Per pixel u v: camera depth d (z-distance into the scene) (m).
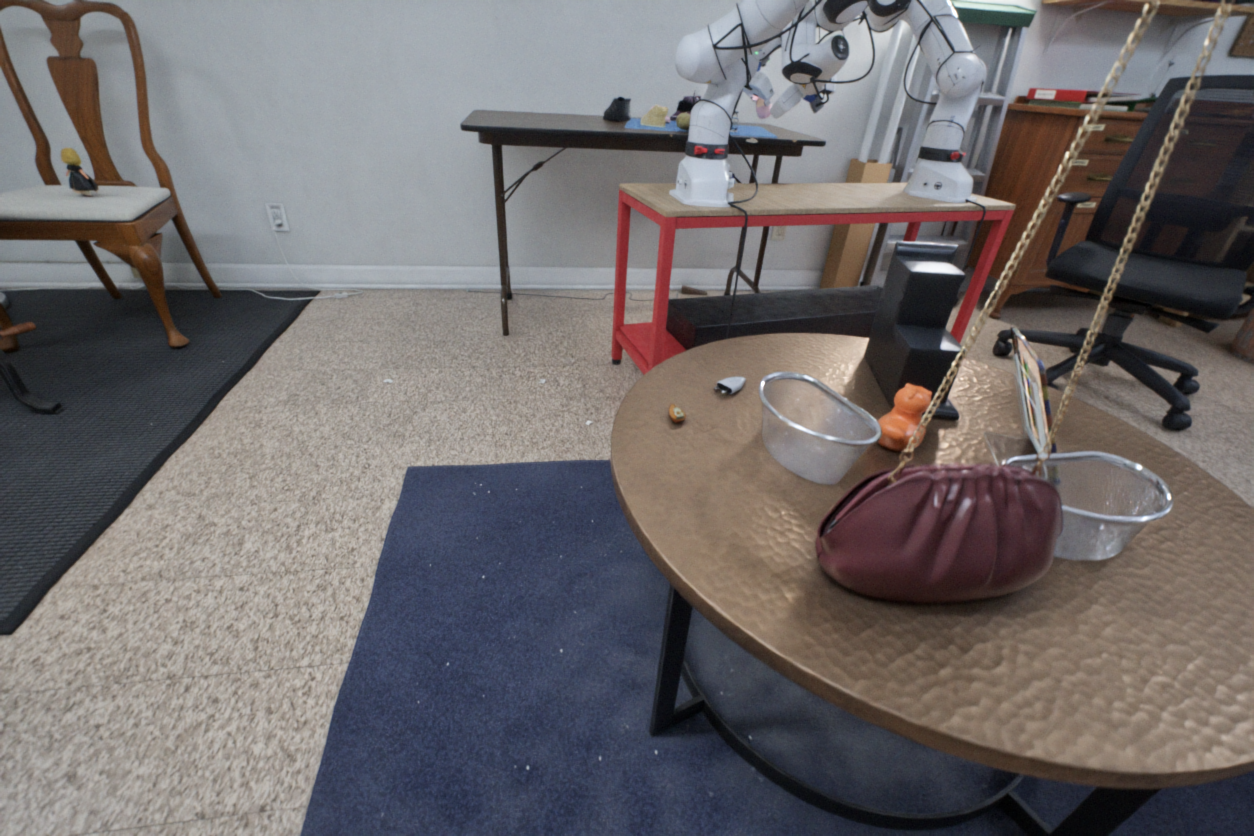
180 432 1.533
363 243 2.472
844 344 1.196
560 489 1.415
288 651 1.002
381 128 2.252
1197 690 0.536
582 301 2.567
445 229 2.490
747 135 1.894
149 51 2.024
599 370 1.994
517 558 1.211
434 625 1.057
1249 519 0.763
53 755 0.838
